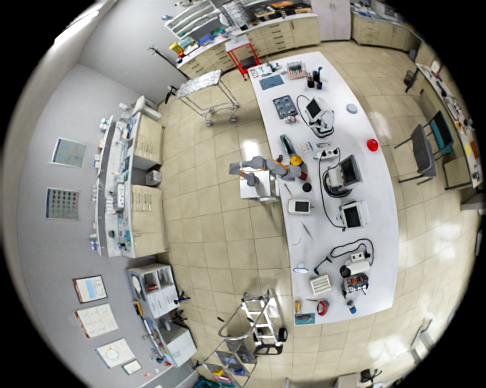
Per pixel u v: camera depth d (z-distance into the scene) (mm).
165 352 1627
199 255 2429
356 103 942
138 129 2437
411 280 928
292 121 1210
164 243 2752
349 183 701
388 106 1257
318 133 1089
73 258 1231
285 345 1617
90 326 930
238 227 2171
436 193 847
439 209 795
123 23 734
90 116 1695
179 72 2697
